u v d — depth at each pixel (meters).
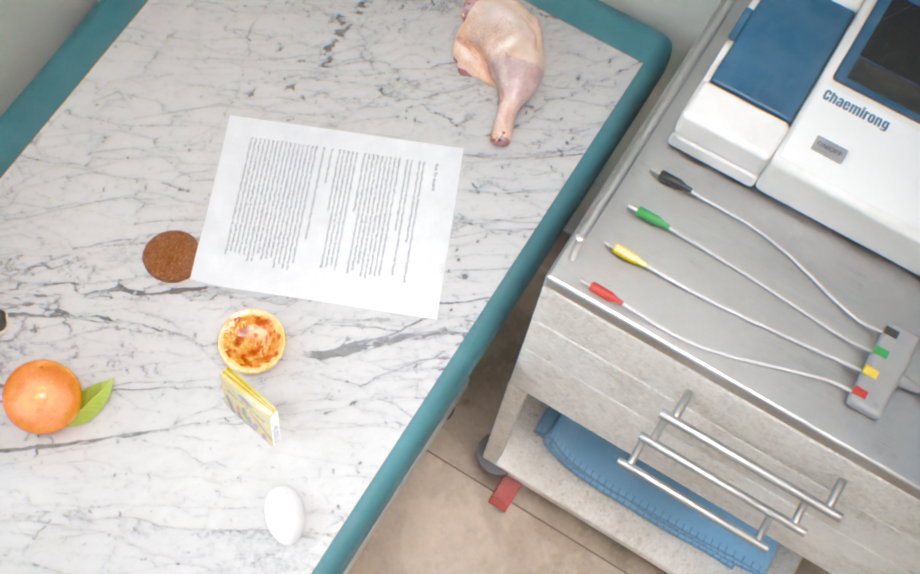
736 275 0.993
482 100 1.278
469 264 1.212
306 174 1.247
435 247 1.218
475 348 1.190
